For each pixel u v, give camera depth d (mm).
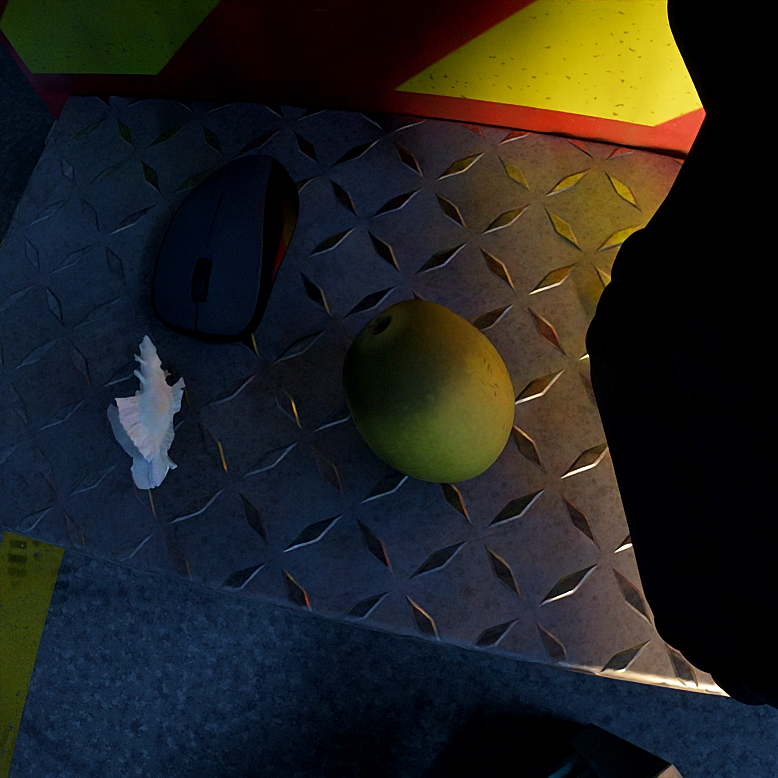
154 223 431
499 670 855
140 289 418
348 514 364
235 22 388
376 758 837
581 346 378
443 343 298
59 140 463
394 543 358
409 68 398
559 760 813
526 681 847
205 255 380
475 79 394
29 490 387
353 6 360
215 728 867
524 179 412
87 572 946
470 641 339
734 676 87
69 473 387
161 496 378
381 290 400
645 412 109
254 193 385
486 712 841
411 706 853
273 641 894
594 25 336
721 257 65
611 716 822
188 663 896
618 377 124
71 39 422
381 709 855
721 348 51
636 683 831
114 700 889
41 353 413
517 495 358
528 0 332
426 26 364
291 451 378
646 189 403
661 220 81
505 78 388
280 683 877
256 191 386
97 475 385
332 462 373
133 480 382
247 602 913
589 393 370
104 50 429
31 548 964
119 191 442
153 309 396
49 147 462
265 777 842
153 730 873
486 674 855
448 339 299
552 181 410
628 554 343
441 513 360
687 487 93
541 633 337
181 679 890
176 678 891
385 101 430
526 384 375
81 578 945
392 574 353
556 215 403
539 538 350
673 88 361
